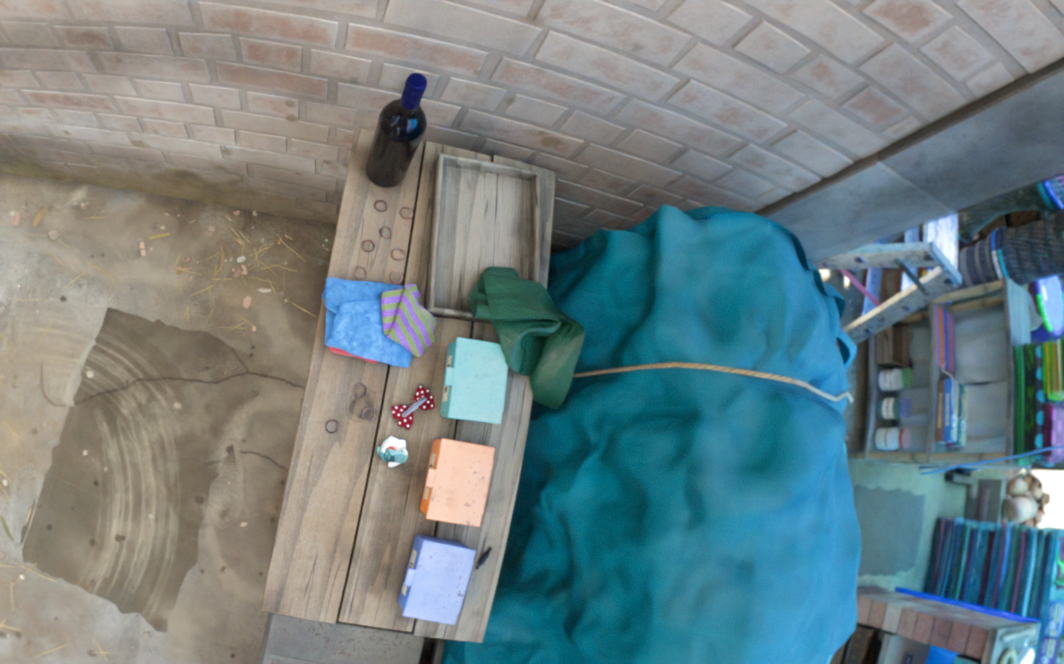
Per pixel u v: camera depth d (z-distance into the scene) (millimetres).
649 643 674
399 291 917
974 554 1319
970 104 415
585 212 1237
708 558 649
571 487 973
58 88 1128
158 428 1647
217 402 1659
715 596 617
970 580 1297
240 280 1710
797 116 647
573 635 839
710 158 854
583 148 973
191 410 1654
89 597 1583
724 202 981
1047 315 1003
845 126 609
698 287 775
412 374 944
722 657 575
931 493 1607
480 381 878
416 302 917
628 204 1128
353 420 934
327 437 930
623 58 693
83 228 1731
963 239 1252
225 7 796
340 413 935
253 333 1689
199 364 1672
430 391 940
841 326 1705
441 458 862
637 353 857
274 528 1616
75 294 1703
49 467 1634
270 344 1685
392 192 985
